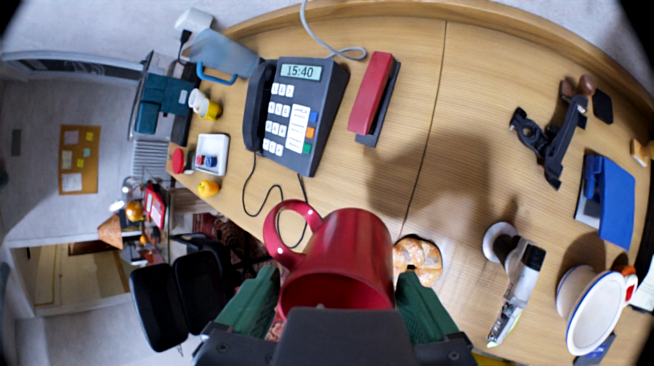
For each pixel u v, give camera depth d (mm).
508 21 179
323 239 159
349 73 373
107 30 391
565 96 159
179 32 538
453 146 289
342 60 379
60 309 1292
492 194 259
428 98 303
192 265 1034
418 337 93
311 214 202
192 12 390
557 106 181
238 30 490
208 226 2282
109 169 1911
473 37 245
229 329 79
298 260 143
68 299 1569
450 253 296
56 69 579
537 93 200
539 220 216
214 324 79
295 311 54
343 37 373
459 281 287
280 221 475
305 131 381
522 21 158
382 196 354
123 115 1872
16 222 682
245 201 536
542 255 125
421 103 310
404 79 320
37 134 863
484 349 251
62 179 1326
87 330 1433
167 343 784
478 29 236
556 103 181
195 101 586
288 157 419
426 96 304
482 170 267
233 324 83
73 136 1346
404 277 132
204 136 637
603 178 112
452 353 54
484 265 266
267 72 388
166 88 573
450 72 278
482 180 267
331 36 388
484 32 231
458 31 257
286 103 392
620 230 80
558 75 167
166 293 851
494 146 253
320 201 418
